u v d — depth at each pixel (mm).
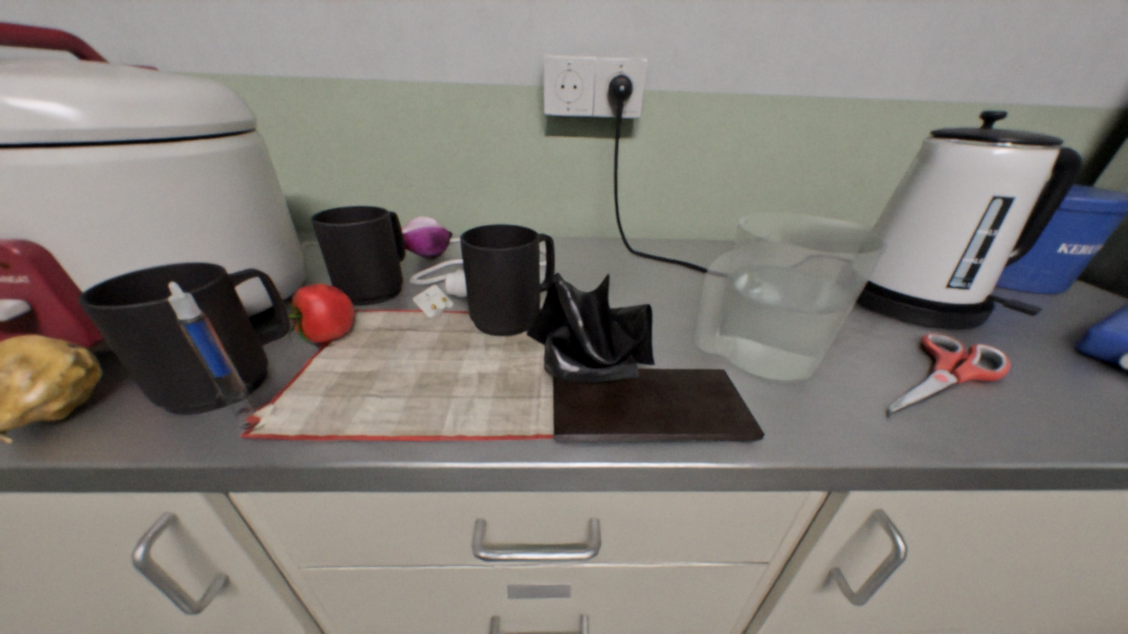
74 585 421
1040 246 576
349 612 508
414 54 609
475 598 496
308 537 416
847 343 464
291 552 430
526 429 330
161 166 345
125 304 321
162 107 340
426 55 610
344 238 451
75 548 385
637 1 582
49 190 309
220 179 387
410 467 298
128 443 305
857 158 706
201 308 303
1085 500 386
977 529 408
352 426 326
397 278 516
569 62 584
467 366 400
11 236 315
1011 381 411
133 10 573
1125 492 380
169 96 346
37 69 308
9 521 360
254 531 411
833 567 443
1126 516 403
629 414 332
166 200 354
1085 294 608
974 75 643
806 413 359
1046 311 554
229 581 425
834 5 590
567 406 337
